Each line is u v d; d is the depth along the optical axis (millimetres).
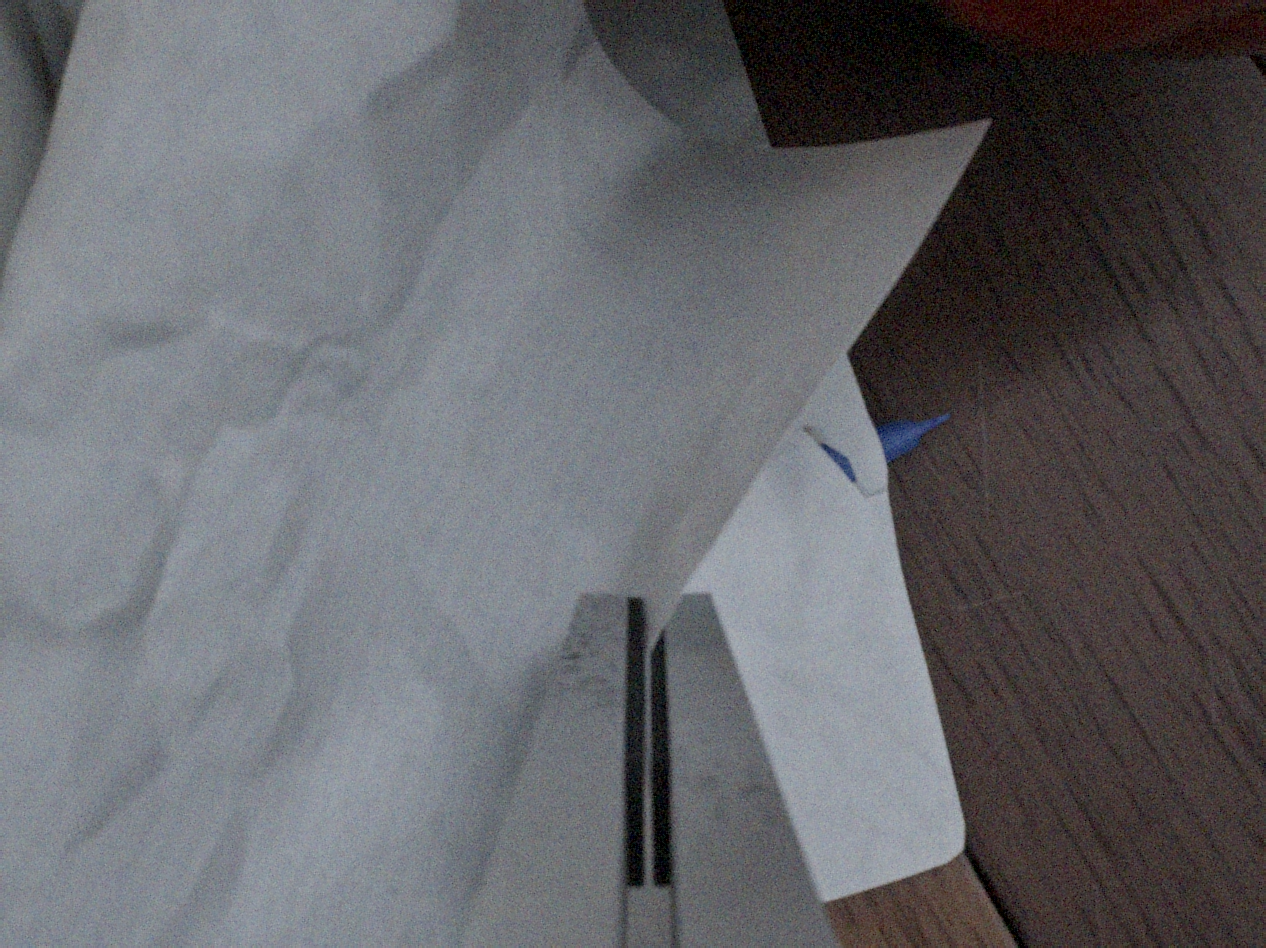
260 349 103
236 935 124
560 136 146
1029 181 166
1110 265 162
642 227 154
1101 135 167
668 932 130
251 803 124
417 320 134
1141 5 96
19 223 95
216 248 95
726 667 103
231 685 117
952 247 164
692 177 155
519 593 145
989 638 151
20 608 94
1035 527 154
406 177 114
